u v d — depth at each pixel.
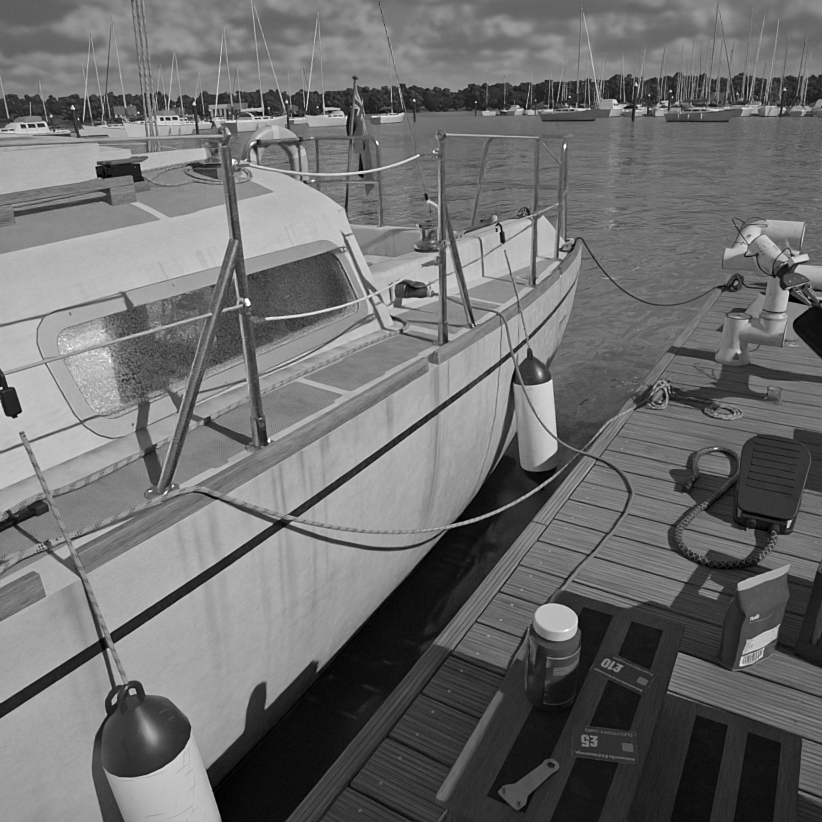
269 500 1.361
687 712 1.120
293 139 4.543
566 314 3.596
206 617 1.276
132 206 1.836
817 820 1.101
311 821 1.140
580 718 0.935
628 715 0.935
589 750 0.886
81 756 1.098
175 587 1.186
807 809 1.120
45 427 1.336
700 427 2.500
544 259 3.532
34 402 1.337
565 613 0.925
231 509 1.270
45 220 1.650
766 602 1.369
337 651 1.974
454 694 1.389
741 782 0.994
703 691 1.370
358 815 1.149
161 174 2.129
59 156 1.884
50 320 1.408
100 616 1.035
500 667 1.454
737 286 4.304
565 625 0.903
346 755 1.261
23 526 1.131
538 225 3.574
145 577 1.124
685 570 1.734
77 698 1.060
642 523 1.939
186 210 1.898
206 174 2.164
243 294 1.285
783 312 2.927
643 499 2.055
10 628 0.936
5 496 1.213
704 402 2.697
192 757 1.119
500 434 2.682
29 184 1.822
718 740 1.065
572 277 3.561
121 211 1.792
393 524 1.906
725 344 3.087
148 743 1.056
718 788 0.988
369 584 1.913
